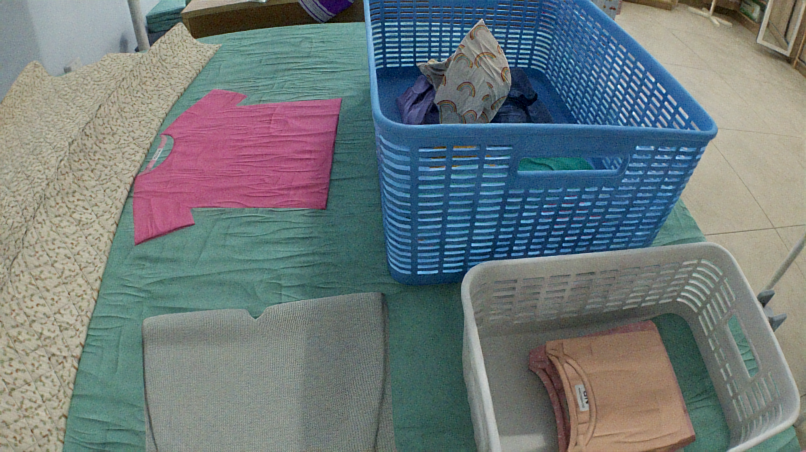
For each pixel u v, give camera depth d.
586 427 0.329
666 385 0.349
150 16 1.624
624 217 0.427
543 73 0.769
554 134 0.339
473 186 0.379
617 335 0.387
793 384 0.271
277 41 0.890
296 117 0.688
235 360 0.408
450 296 0.470
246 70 0.810
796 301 1.033
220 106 0.718
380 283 0.481
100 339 0.416
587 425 0.330
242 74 0.799
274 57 0.844
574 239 0.444
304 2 0.983
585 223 0.428
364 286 0.478
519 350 0.426
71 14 1.137
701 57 2.240
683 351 0.414
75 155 0.553
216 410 0.371
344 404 0.381
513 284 0.384
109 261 0.491
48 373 0.368
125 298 0.455
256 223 0.537
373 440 0.361
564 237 0.441
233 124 0.679
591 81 0.604
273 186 0.579
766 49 2.664
